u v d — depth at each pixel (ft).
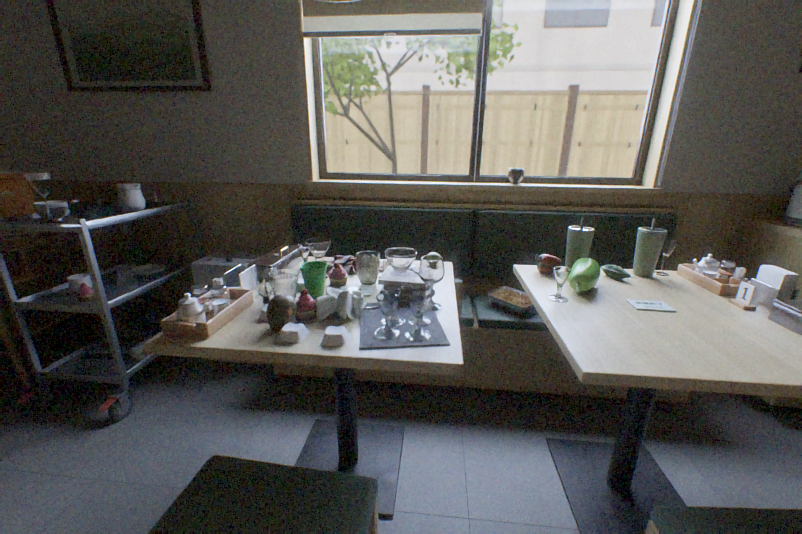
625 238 5.825
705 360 2.570
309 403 5.525
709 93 5.328
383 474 4.271
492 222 5.956
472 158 6.251
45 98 6.331
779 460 4.575
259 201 6.529
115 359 4.960
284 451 4.636
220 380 6.047
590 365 2.494
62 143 6.559
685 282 4.148
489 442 4.822
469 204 5.989
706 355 2.634
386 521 3.772
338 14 5.426
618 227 5.782
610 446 4.718
